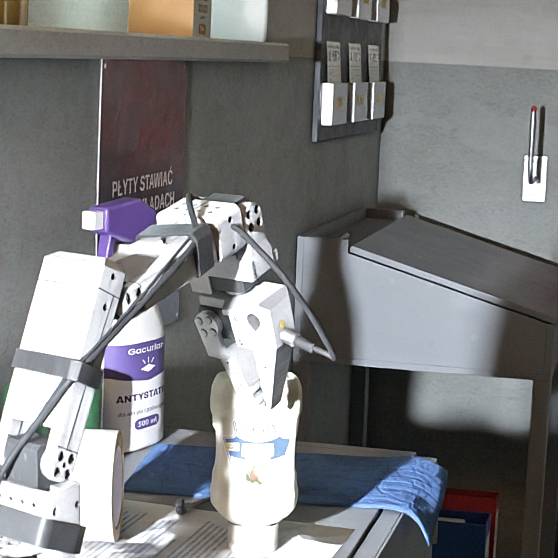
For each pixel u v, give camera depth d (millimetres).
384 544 1195
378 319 2472
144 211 1412
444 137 3146
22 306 1387
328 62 2551
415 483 1355
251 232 1017
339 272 2472
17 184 1356
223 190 2034
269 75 2229
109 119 1575
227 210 992
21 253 1376
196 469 1359
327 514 1254
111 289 891
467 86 3124
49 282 899
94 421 1303
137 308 906
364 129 2929
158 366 1434
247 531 1131
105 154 1572
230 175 2063
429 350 2464
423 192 3169
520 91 3108
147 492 1282
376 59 2984
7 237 1342
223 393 1113
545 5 3076
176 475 1335
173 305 1843
